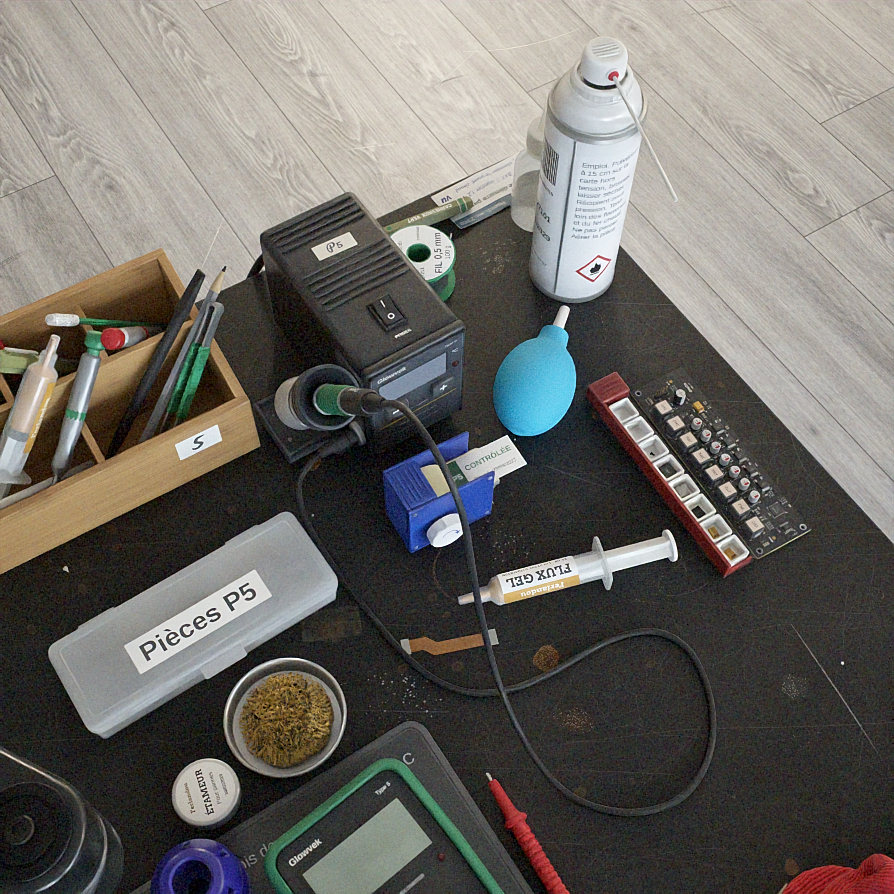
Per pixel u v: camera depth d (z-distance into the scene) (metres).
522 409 0.780
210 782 0.680
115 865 0.440
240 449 0.801
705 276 1.842
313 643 0.740
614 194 0.786
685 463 0.808
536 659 0.736
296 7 2.151
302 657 0.735
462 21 2.137
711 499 0.796
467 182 0.939
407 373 0.741
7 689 0.722
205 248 1.858
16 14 2.131
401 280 0.757
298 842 0.636
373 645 0.739
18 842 0.396
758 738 0.712
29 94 2.027
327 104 2.025
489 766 0.701
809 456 0.814
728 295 1.823
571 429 0.823
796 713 0.720
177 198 1.910
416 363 0.738
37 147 1.964
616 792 0.694
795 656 0.739
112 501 0.766
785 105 2.038
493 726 0.714
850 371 1.753
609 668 0.734
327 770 0.696
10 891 0.392
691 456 0.804
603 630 0.747
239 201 1.909
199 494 0.793
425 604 0.754
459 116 2.014
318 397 0.706
